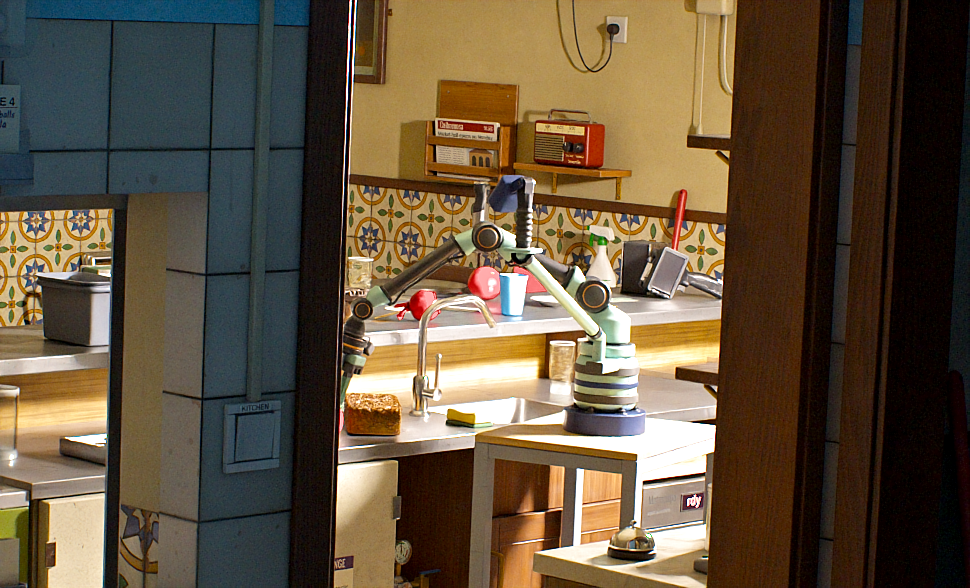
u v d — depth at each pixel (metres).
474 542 5.782
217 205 3.237
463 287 9.142
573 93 8.912
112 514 3.403
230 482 3.297
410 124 9.448
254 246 3.275
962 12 4.068
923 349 4.085
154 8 3.139
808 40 4.027
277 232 3.309
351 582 5.728
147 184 3.159
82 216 9.956
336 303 3.374
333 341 3.377
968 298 4.367
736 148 4.132
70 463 5.371
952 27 4.053
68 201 3.279
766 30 4.081
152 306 3.310
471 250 5.783
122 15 3.107
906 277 4.035
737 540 4.165
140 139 3.144
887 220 4.012
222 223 3.246
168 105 3.168
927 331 4.088
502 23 9.120
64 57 3.055
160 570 3.323
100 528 5.237
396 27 9.475
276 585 3.367
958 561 4.425
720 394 4.176
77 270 9.966
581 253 8.920
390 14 9.488
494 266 9.198
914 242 4.040
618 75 8.773
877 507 4.048
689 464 6.583
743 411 4.146
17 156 3.005
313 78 3.308
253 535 3.332
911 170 4.016
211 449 3.270
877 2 3.996
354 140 9.649
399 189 9.501
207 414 3.260
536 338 6.894
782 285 4.083
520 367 6.863
